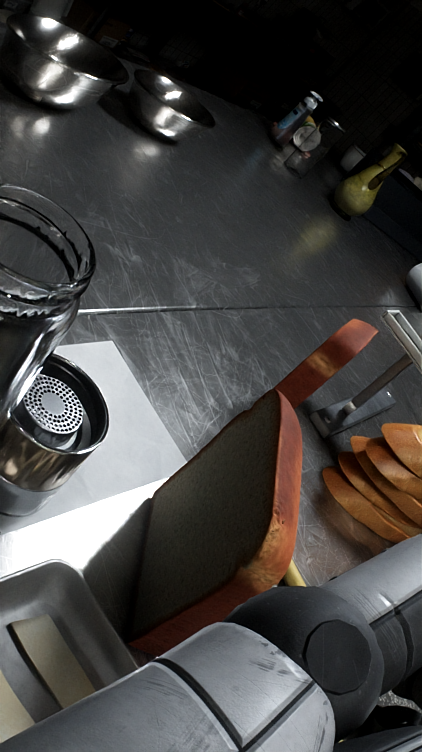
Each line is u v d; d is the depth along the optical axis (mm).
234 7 3465
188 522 341
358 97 5394
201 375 547
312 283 893
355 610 92
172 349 542
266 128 1447
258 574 271
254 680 76
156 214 696
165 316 568
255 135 1308
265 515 276
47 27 707
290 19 4409
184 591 299
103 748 61
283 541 271
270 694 74
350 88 5425
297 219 1063
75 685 275
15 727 236
